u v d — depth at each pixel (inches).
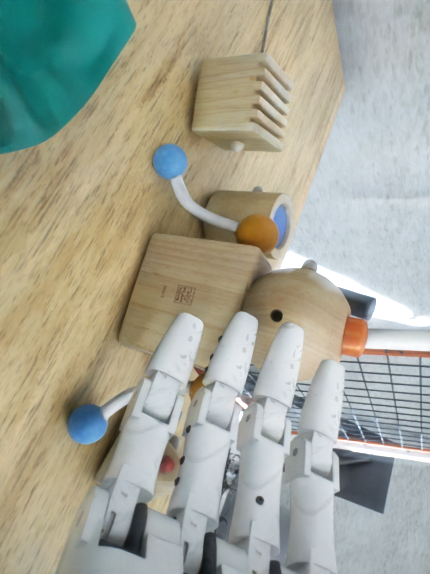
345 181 29.31
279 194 11.41
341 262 38.03
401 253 33.81
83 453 9.74
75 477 9.63
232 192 12.11
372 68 21.82
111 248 9.59
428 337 22.54
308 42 17.37
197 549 4.30
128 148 9.61
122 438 4.84
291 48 16.10
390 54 20.90
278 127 11.14
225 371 5.79
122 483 4.36
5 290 7.55
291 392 6.14
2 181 7.23
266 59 9.98
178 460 10.03
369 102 23.52
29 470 8.53
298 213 19.35
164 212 11.02
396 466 75.00
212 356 6.07
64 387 9.00
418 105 22.63
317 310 8.09
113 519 4.12
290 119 16.92
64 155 8.20
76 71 7.10
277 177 16.64
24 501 8.54
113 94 9.03
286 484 5.82
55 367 8.72
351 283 40.46
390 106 23.27
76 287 8.90
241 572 4.21
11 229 7.48
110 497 4.25
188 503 4.57
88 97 7.12
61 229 8.38
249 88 10.16
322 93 19.54
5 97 4.85
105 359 9.92
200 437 5.19
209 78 10.72
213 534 4.45
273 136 11.00
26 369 8.14
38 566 9.08
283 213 12.06
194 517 4.51
